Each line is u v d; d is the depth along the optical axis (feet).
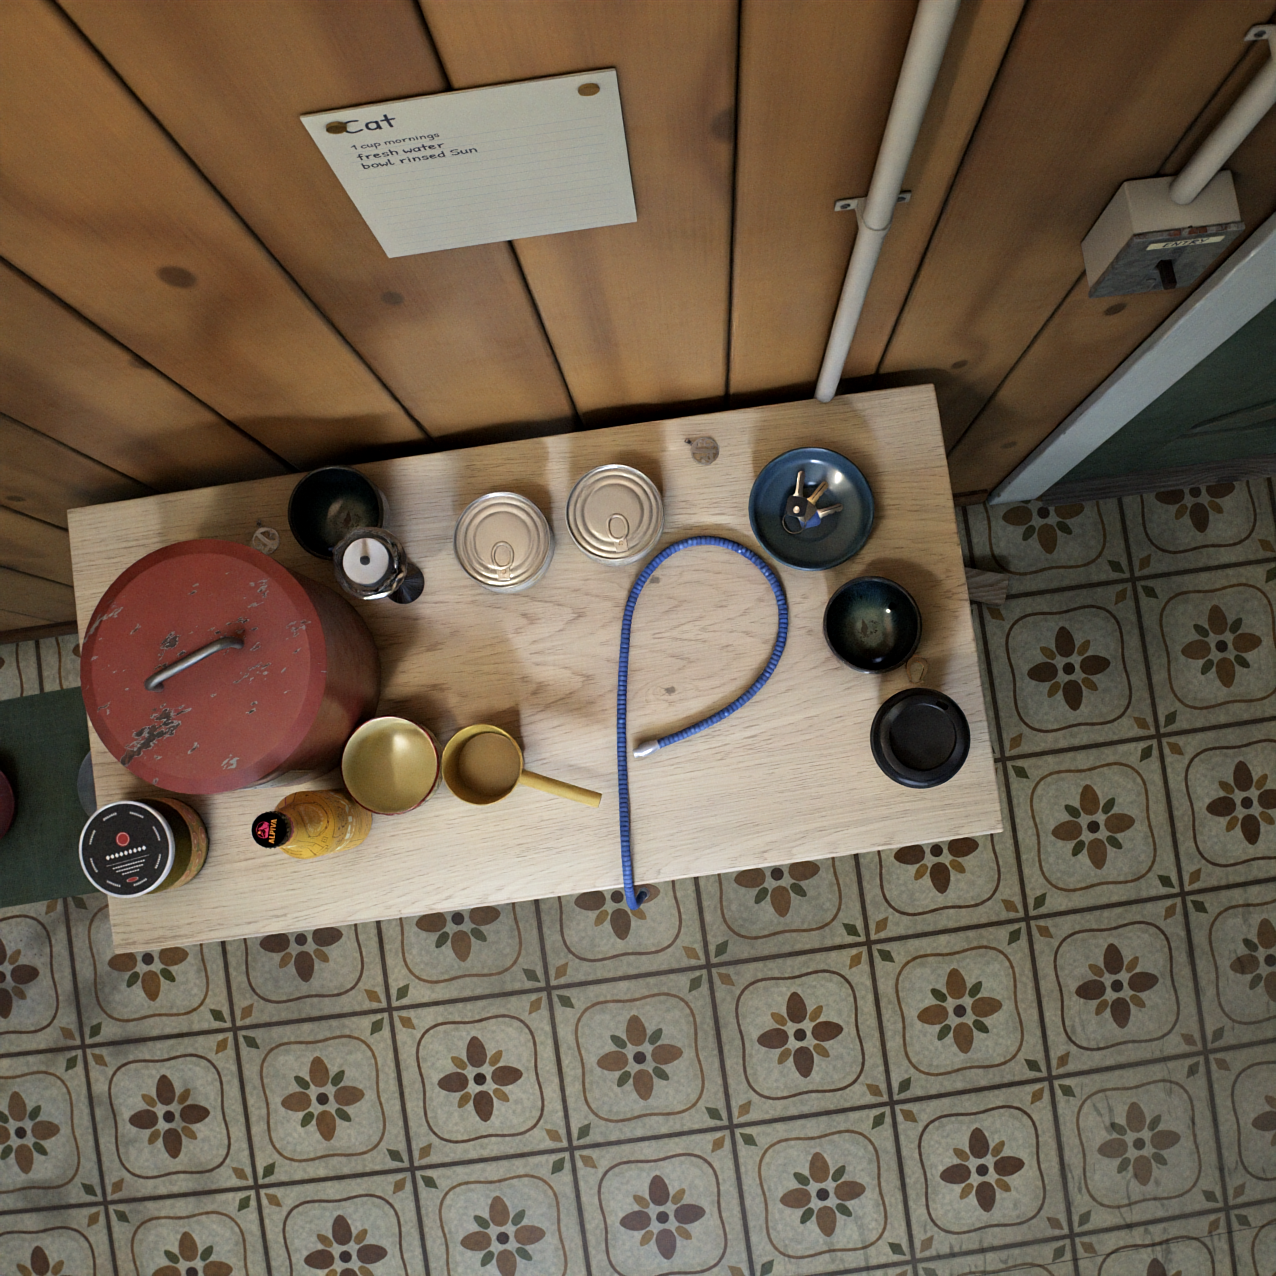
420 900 4.299
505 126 2.401
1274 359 5.000
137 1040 6.909
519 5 2.039
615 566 4.378
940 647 4.354
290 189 2.536
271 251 2.814
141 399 3.616
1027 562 7.083
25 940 6.950
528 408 4.279
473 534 4.275
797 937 6.940
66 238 2.581
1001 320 4.046
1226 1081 6.873
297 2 1.937
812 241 3.205
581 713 4.342
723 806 4.318
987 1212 6.828
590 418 4.504
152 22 1.923
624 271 3.226
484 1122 6.873
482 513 4.279
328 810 3.876
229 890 4.303
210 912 4.298
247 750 3.661
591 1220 6.833
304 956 6.940
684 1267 6.813
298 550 4.386
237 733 3.663
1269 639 7.048
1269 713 7.018
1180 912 6.942
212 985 6.930
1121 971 6.920
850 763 4.327
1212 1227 6.816
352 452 4.490
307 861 4.309
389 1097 6.884
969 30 2.304
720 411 4.657
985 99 2.585
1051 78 2.521
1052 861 6.965
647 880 4.302
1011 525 7.099
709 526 4.387
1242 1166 6.839
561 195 2.727
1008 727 7.018
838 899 6.954
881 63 2.383
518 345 3.656
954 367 4.506
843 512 4.354
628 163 2.625
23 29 1.880
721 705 4.343
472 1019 6.914
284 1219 6.836
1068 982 6.917
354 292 3.103
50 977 6.935
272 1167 6.857
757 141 2.633
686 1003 6.917
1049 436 5.764
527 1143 6.864
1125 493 7.106
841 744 4.332
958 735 3.944
